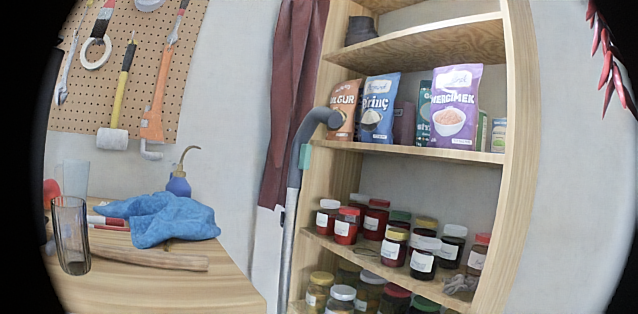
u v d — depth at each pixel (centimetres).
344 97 93.3
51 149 47.5
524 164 50.3
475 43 62.3
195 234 48.5
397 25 105.4
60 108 47.0
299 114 92.7
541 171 61.2
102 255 29.4
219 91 82.0
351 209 87.4
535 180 59.7
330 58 97.3
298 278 103.7
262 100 91.3
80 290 19.7
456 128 59.3
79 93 51.1
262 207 95.4
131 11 56.6
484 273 45.7
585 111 49.5
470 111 57.5
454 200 81.8
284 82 83.6
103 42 52.9
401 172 100.0
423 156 69.4
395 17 106.4
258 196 94.2
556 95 57.2
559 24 52.9
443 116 62.6
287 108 83.9
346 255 79.9
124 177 65.9
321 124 102.9
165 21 64.9
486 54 66.8
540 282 56.1
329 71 102.3
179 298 28.8
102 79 55.7
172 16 65.9
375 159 110.9
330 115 53.4
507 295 60.5
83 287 20.6
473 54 69.5
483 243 62.7
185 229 46.2
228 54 81.8
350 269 101.5
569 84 53.3
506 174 44.9
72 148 53.2
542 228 59.0
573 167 52.9
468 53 69.9
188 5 68.2
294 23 84.6
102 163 60.8
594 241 44.5
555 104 57.7
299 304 101.2
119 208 47.4
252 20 84.5
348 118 91.7
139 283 28.4
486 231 71.6
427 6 92.8
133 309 23.0
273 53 84.2
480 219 73.8
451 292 53.7
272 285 100.3
